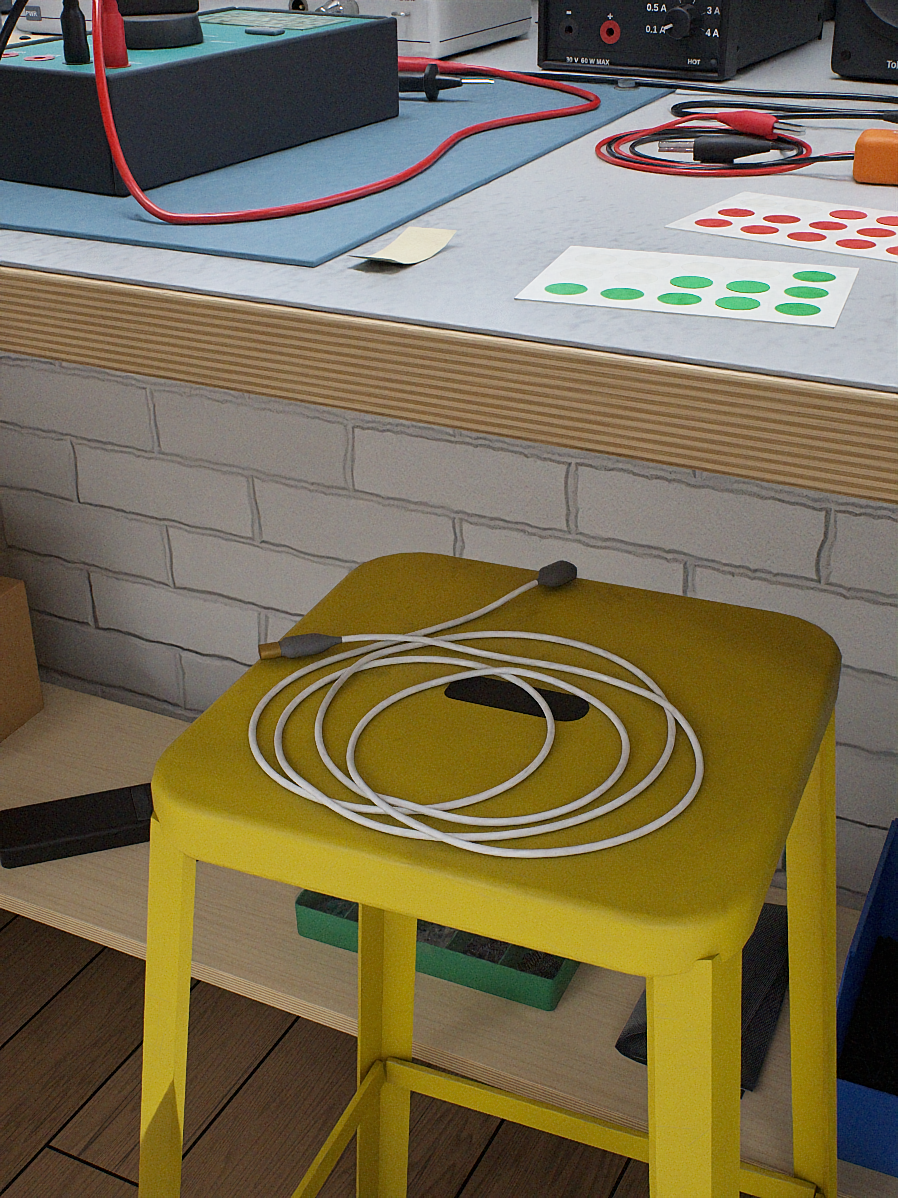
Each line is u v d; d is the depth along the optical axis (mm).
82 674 1722
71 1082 1385
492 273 470
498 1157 1303
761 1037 1143
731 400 397
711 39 774
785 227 514
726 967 598
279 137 624
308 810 647
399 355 437
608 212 538
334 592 825
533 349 417
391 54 677
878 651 1261
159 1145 743
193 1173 1291
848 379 382
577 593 821
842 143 641
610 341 410
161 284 467
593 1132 1057
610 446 419
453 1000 1191
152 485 1551
